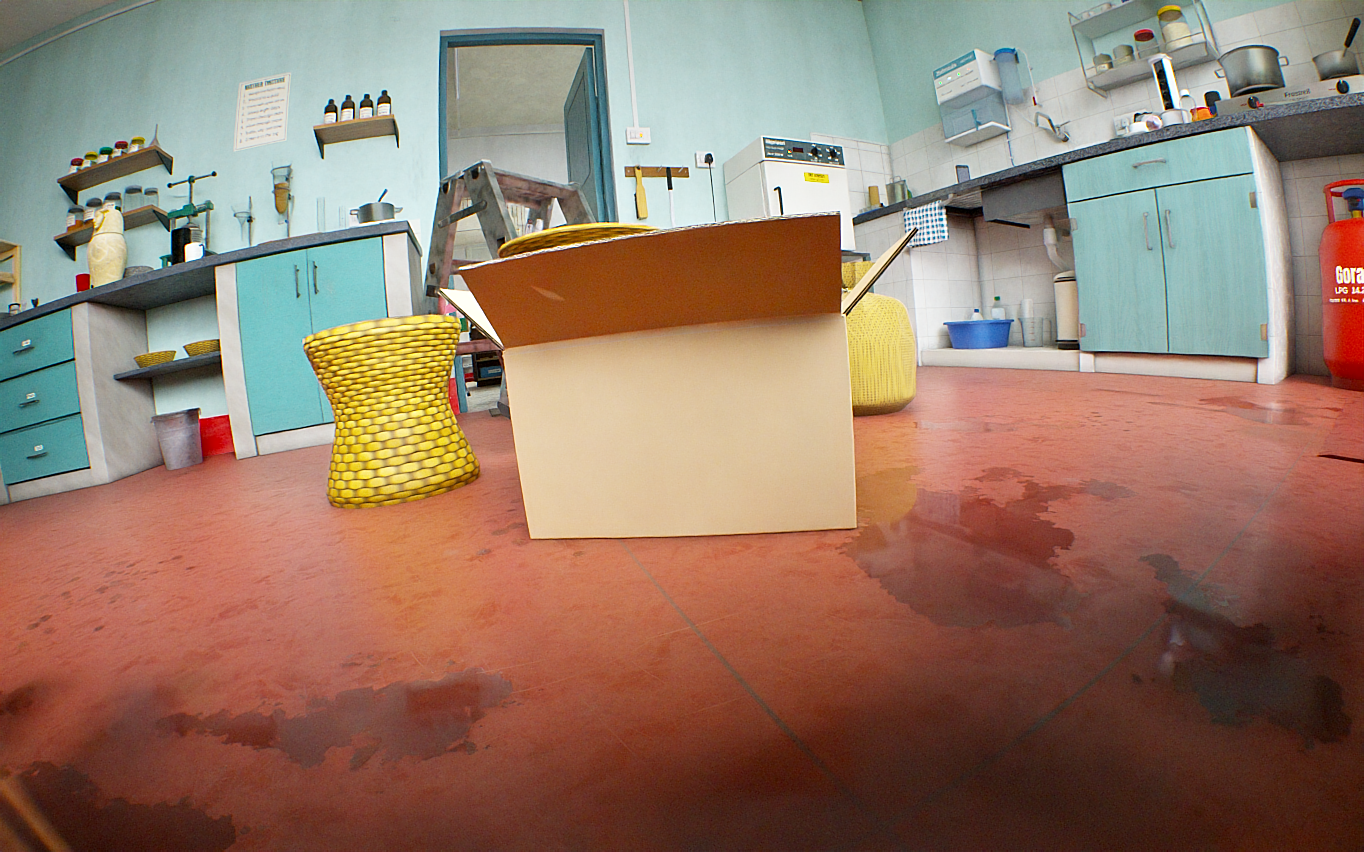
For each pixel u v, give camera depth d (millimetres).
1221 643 223
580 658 342
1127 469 584
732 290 486
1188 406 933
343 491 797
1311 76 885
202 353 1783
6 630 282
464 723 272
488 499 795
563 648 356
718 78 2767
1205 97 1287
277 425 1759
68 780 145
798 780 217
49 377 1276
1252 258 1071
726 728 261
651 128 2673
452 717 277
